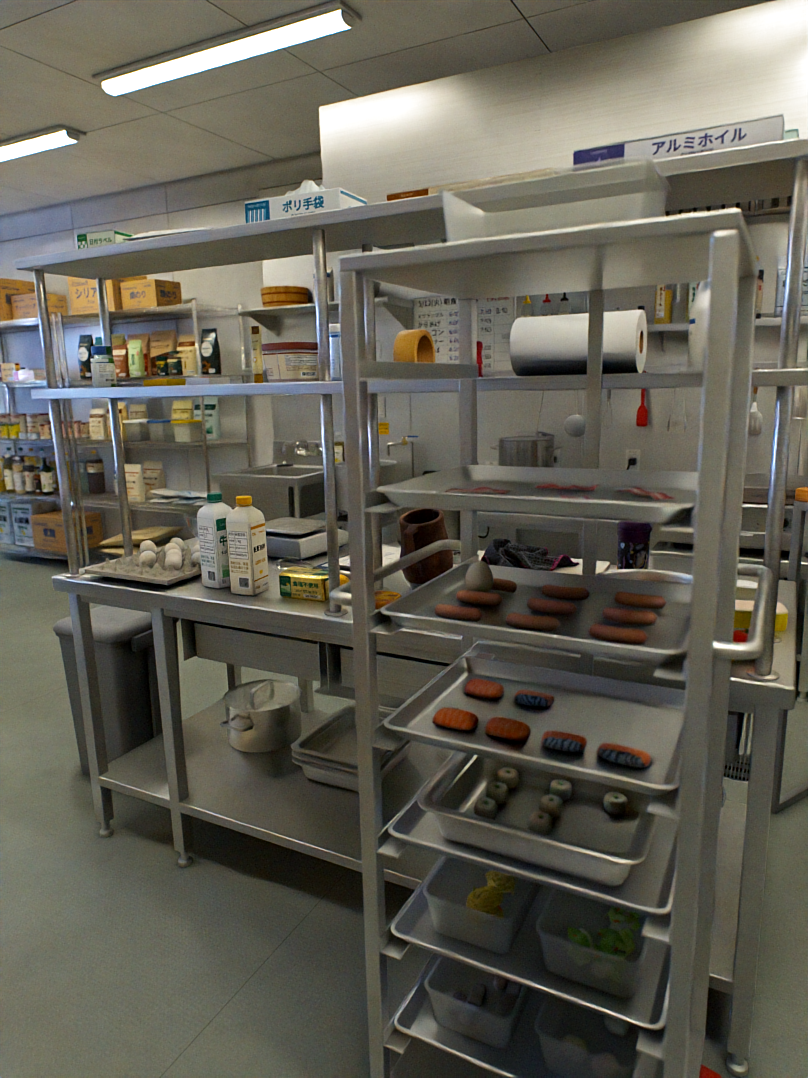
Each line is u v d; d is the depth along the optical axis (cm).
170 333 475.8
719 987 135.8
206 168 443.6
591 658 126.8
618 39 253.0
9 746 272.9
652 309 352.1
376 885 107.8
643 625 98.9
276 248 163.5
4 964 168.7
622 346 126.8
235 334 469.6
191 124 369.5
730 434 108.3
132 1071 141.5
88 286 469.3
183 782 197.8
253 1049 145.6
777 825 213.8
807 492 198.2
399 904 185.2
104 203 499.7
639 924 112.7
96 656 234.0
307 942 173.2
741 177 114.0
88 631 204.5
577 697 116.6
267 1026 150.7
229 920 181.0
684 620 100.5
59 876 199.0
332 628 157.8
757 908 129.6
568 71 262.3
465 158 285.4
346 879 195.0
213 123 368.4
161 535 496.3
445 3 257.1
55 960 169.6
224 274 464.6
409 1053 125.8
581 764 96.3
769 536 117.0
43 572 535.1
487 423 402.0
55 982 163.2
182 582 189.8
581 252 81.0
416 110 290.7
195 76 312.3
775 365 331.0
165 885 194.3
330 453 153.1
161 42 280.9
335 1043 146.5
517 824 111.4
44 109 344.7
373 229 145.9
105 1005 156.8
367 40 283.4
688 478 105.7
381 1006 112.2
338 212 138.6
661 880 98.7
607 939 108.8
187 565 194.3
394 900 186.6
